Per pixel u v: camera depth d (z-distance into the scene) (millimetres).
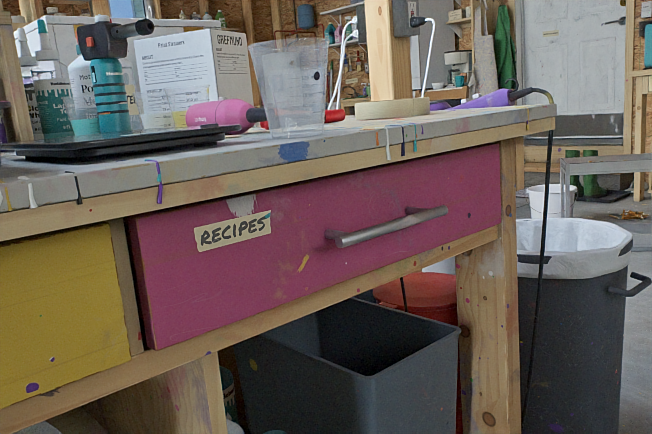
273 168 498
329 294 635
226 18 7053
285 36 6987
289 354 890
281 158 500
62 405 454
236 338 558
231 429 1168
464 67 5296
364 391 773
